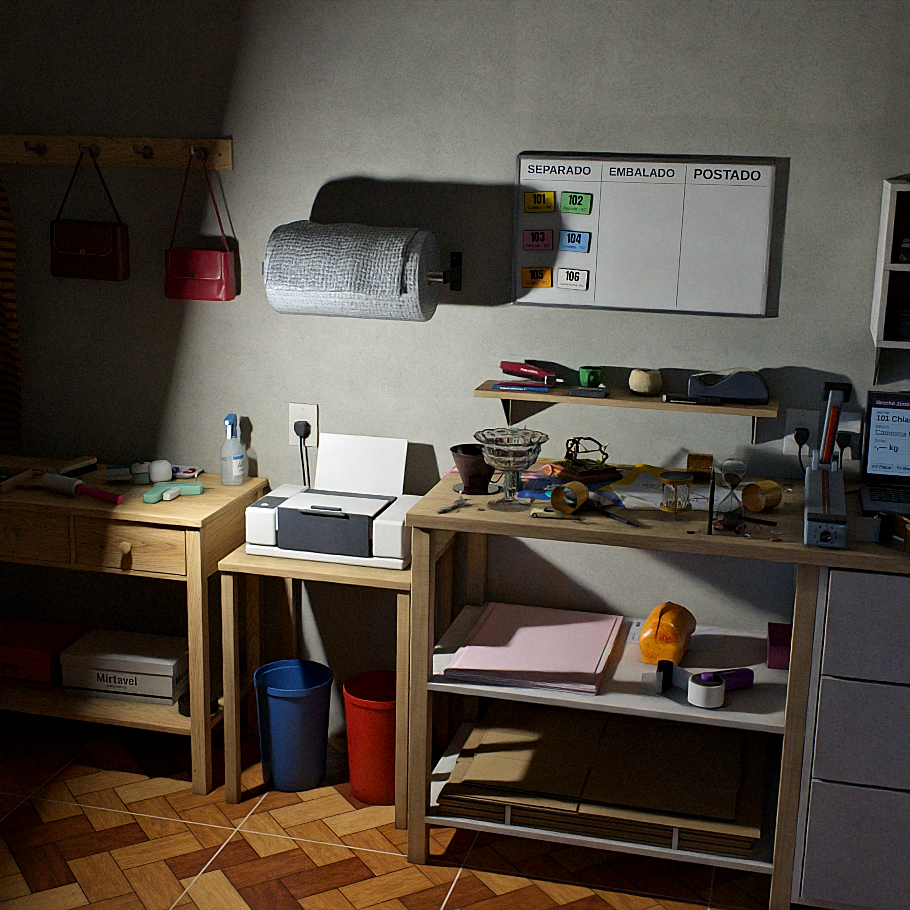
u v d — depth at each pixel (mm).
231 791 3514
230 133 3594
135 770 3693
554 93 3360
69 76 3673
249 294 3682
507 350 3536
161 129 3640
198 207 3663
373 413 3668
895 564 2790
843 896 2983
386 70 3453
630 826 3108
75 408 3894
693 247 3346
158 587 3956
